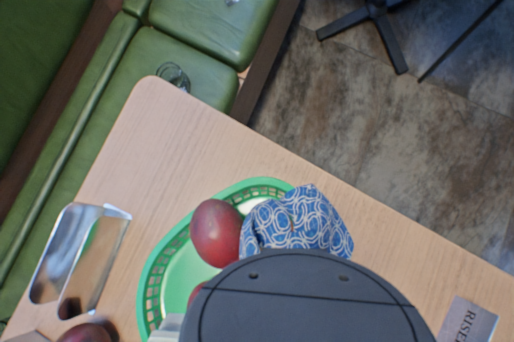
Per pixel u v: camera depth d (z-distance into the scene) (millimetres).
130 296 383
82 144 755
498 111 1148
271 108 1221
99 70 791
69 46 734
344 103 1202
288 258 84
